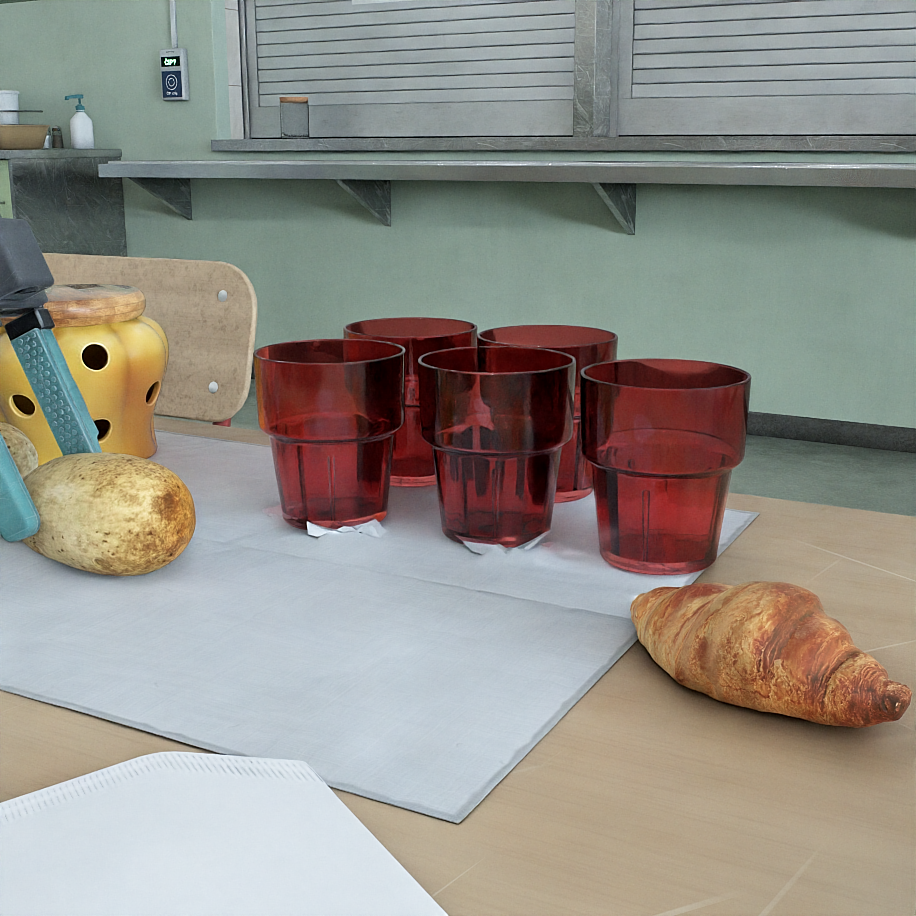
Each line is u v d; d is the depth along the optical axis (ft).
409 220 13.126
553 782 1.296
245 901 1.065
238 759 1.324
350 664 1.584
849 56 11.096
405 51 13.302
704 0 11.616
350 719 1.431
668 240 11.767
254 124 14.483
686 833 1.198
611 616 1.746
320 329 14.032
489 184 12.564
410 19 13.183
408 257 13.238
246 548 2.045
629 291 12.082
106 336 2.460
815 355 11.326
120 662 1.590
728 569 1.945
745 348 11.638
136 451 2.586
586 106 11.929
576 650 1.629
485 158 12.518
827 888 1.106
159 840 1.158
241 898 1.069
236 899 1.067
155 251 14.988
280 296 14.205
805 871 1.133
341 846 1.157
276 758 1.340
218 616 1.746
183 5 13.938
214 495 2.356
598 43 11.804
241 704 1.470
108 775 1.289
